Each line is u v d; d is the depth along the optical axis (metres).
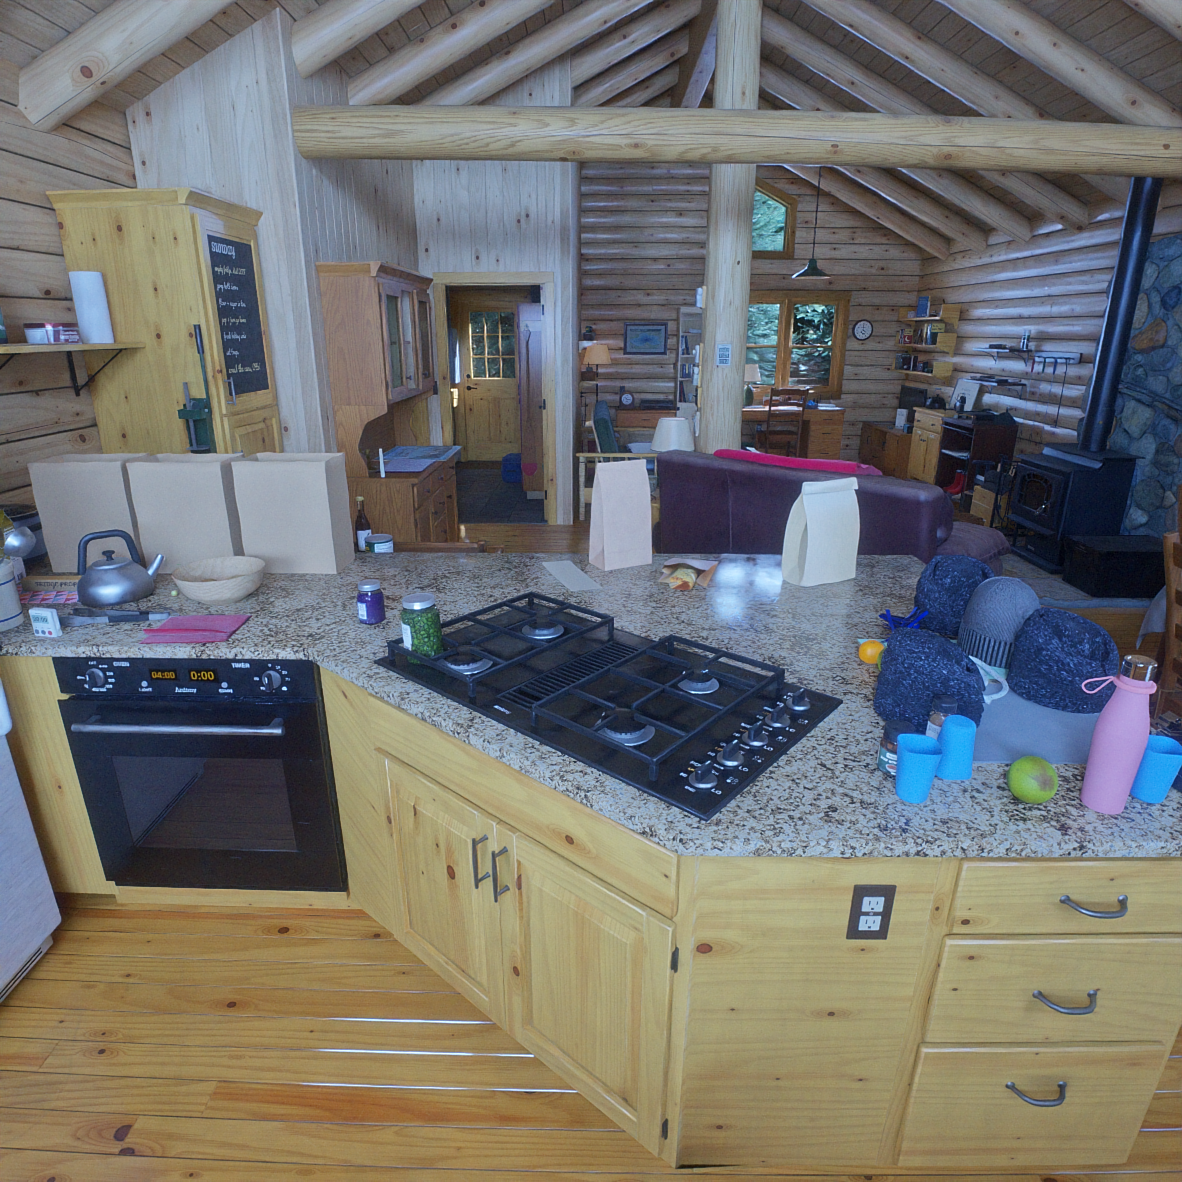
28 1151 1.538
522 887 1.520
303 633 1.906
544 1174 1.514
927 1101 1.338
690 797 1.220
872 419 9.711
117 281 3.107
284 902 2.227
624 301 9.295
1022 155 3.494
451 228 5.918
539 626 1.869
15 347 2.454
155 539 2.348
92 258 3.078
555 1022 1.543
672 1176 1.509
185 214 3.017
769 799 1.227
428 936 1.828
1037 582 5.001
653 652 1.671
